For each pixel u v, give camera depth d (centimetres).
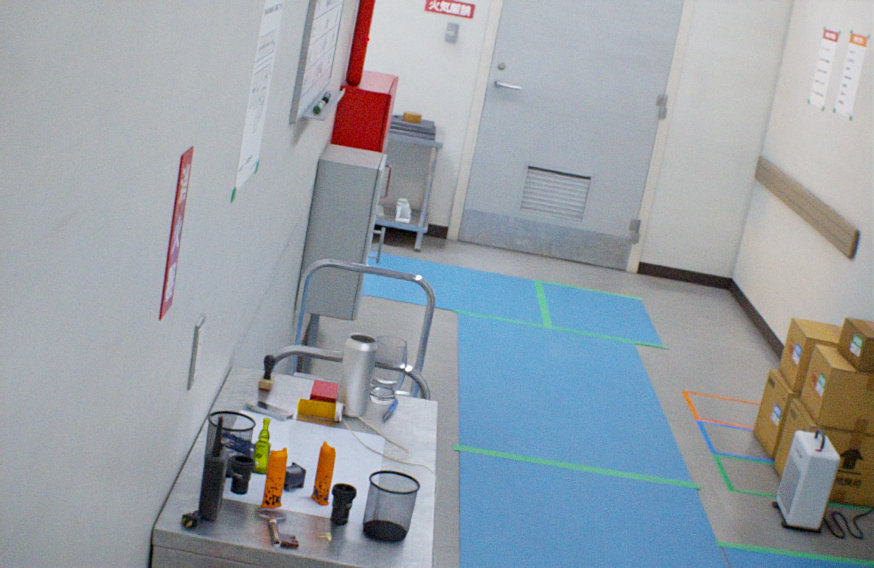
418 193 805.4
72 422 139.2
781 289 704.5
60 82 110.7
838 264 616.2
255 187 276.0
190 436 241.1
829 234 628.5
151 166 159.1
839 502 495.0
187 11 162.6
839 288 608.7
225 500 225.1
